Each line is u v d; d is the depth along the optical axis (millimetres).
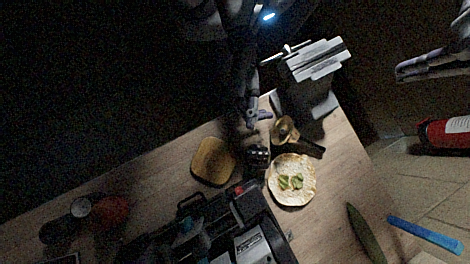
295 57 295
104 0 1268
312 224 386
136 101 1203
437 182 599
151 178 358
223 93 1140
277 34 1406
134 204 347
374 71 1041
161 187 358
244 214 285
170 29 1301
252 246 261
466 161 622
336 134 421
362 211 404
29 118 1108
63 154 1105
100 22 1243
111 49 1228
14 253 313
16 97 1115
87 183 342
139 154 1160
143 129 1184
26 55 1155
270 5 214
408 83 908
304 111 363
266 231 277
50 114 1125
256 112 278
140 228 343
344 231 392
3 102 1102
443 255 394
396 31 851
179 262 296
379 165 889
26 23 1181
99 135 1146
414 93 904
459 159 649
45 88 1143
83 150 1123
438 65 166
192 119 1234
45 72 1156
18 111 1106
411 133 1013
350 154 419
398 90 968
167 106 1224
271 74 1354
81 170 1106
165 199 356
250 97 279
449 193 538
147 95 1217
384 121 1134
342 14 1056
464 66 149
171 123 1212
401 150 918
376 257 357
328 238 386
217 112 1262
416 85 880
